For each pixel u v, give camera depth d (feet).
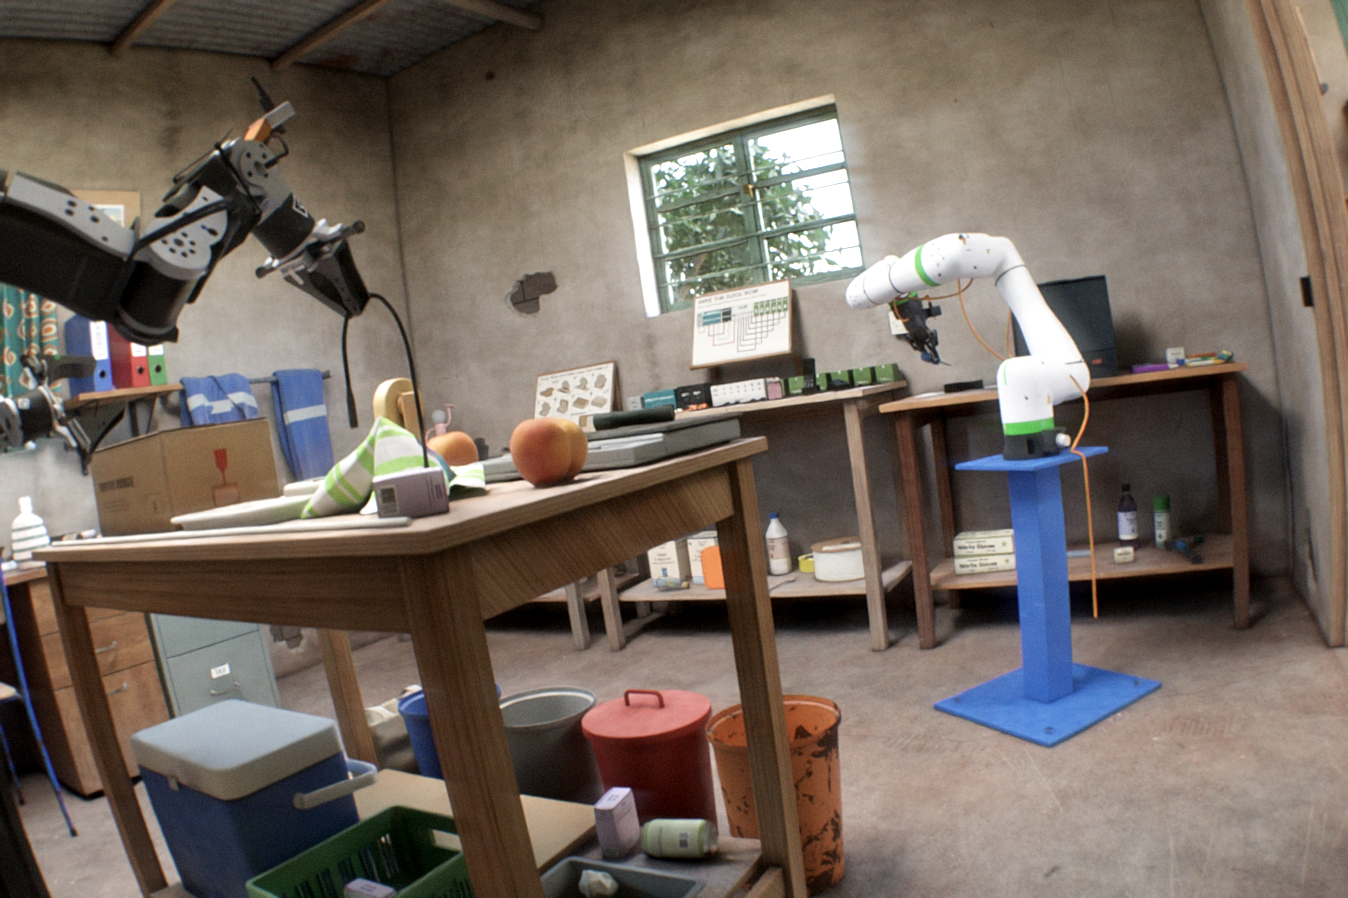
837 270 11.766
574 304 13.233
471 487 3.302
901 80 10.455
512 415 14.059
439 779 6.181
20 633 7.317
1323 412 6.499
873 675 8.899
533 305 13.664
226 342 11.541
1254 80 6.753
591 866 4.252
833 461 11.617
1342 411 6.268
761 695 4.263
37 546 7.055
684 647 11.111
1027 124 9.788
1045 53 9.515
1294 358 7.577
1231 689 6.394
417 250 14.657
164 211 1.960
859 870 5.157
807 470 11.808
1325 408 6.381
